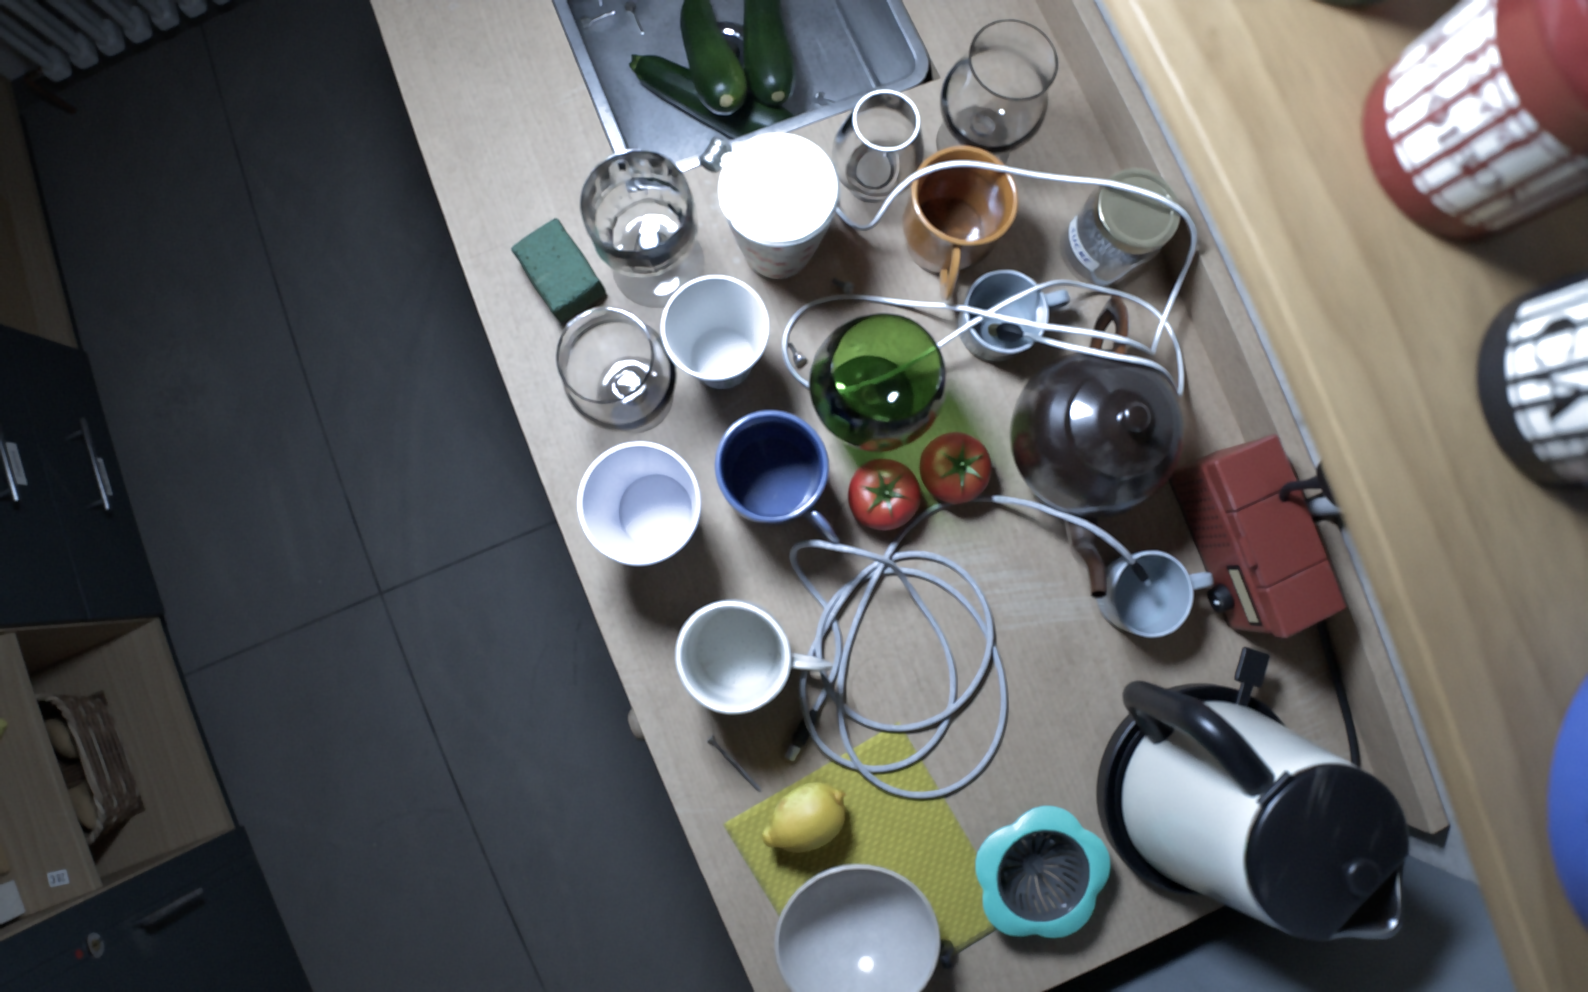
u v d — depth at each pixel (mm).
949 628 803
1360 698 781
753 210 688
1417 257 372
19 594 1238
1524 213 335
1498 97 297
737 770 791
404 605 1684
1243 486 717
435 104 834
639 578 802
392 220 1743
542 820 1657
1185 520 814
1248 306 769
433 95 835
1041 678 801
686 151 976
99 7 1610
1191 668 804
